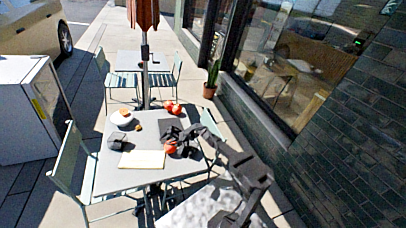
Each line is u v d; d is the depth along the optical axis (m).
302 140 1.469
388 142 0.957
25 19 1.971
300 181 1.513
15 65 1.245
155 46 4.550
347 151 1.154
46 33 2.370
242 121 2.323
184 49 4.803
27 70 1.223
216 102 2.856
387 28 0.934
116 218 1.276
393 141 0.937
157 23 1.227
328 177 1.280
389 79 0.938
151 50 4.253
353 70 1.091
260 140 1.994
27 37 1.966
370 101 1.021
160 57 2.176
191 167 0.954
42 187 1.351
